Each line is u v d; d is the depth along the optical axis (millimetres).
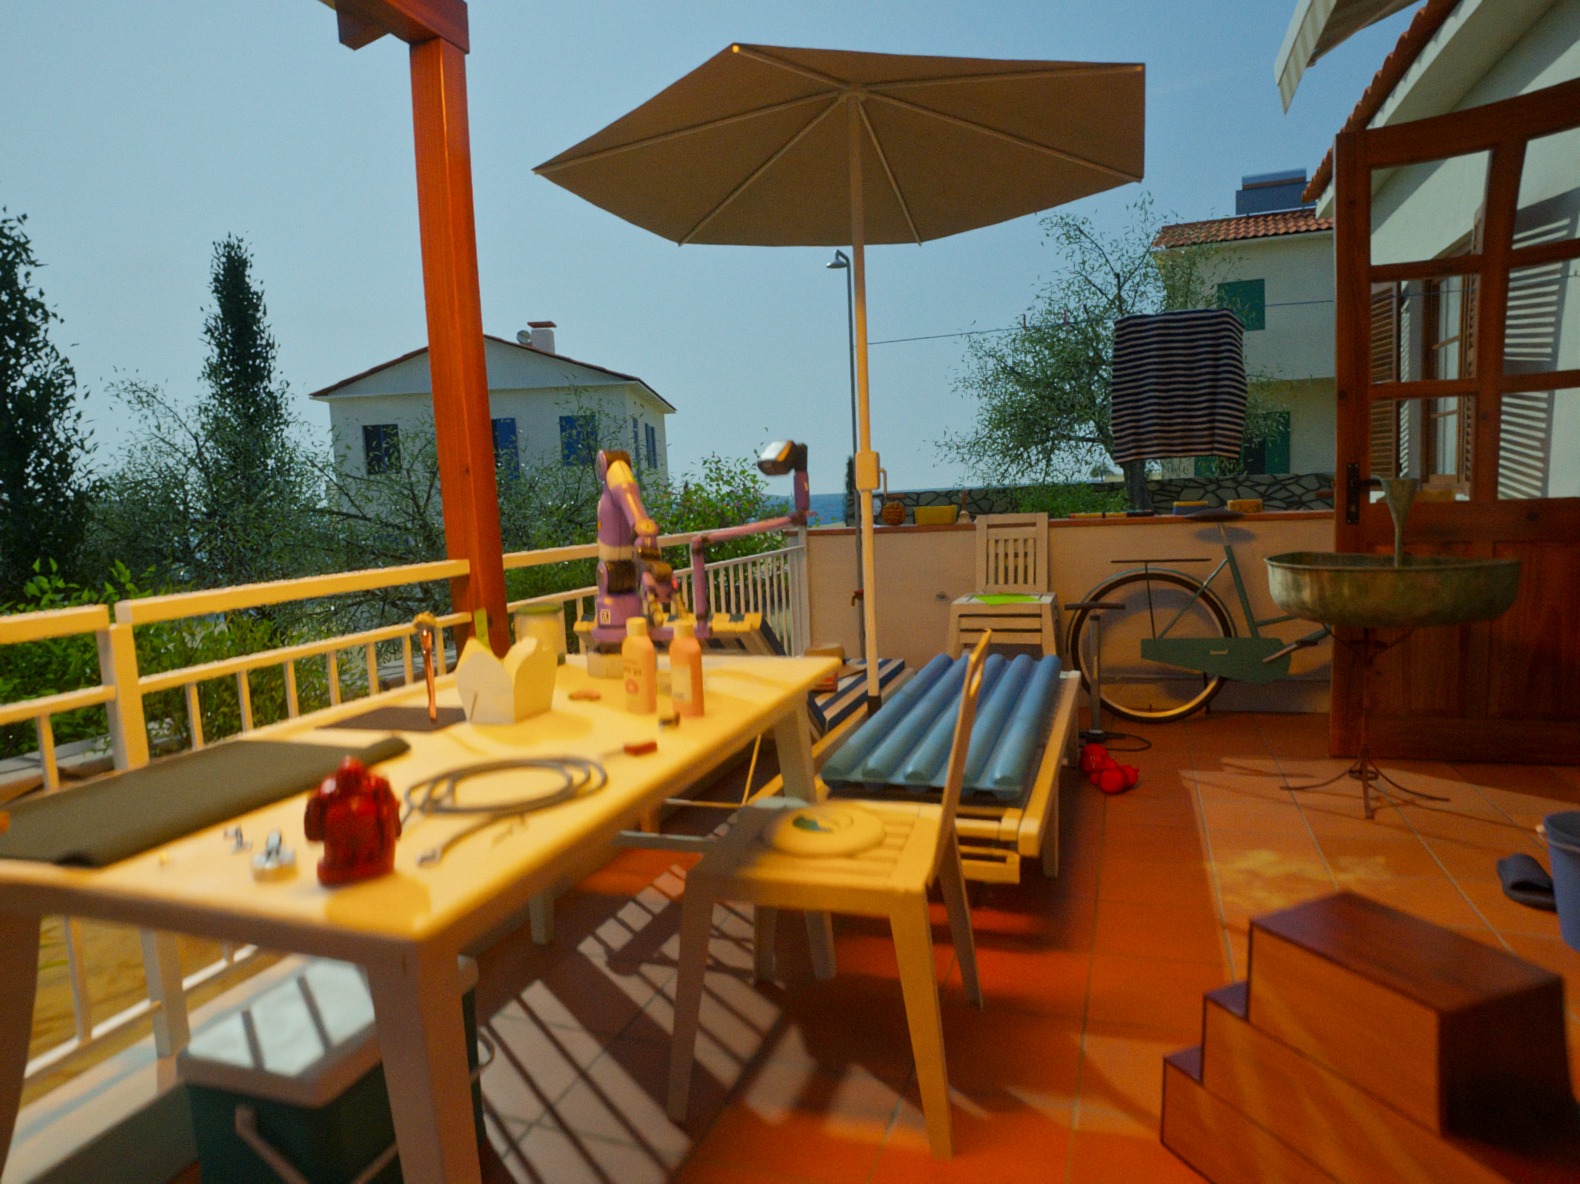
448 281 2358
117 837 1048
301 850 1054
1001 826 2173
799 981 2163
